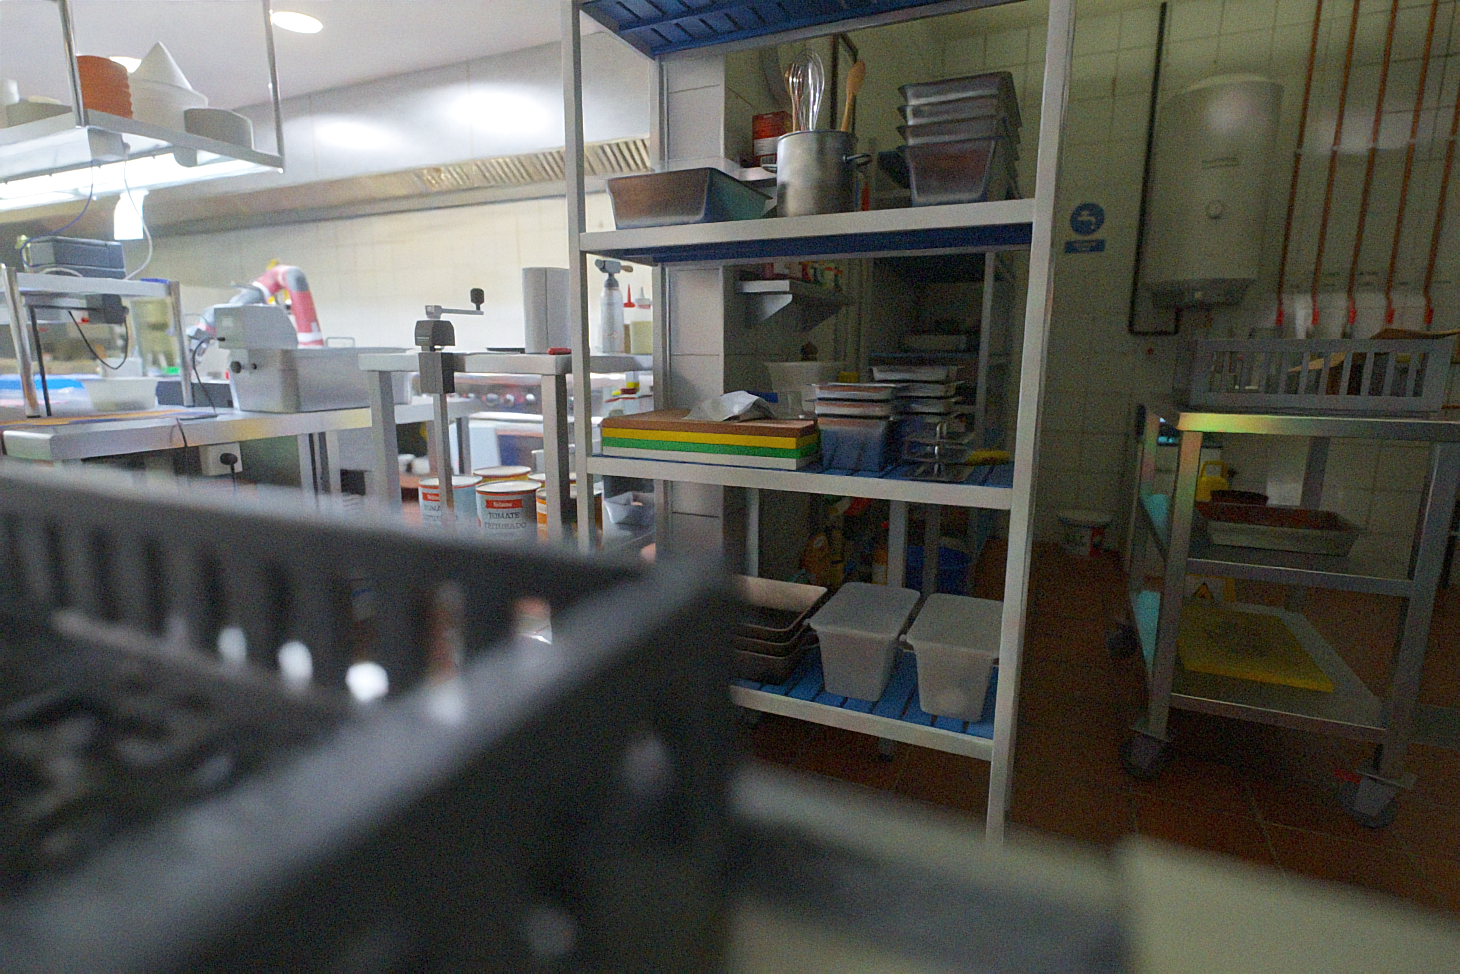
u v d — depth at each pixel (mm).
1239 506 1935
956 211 1172
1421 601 1504
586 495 1569
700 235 1363
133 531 299
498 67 3780
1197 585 2497
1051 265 1420
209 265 6598
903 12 1465
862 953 191
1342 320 3326
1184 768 1847
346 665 265
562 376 1563
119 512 301
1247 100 2983
